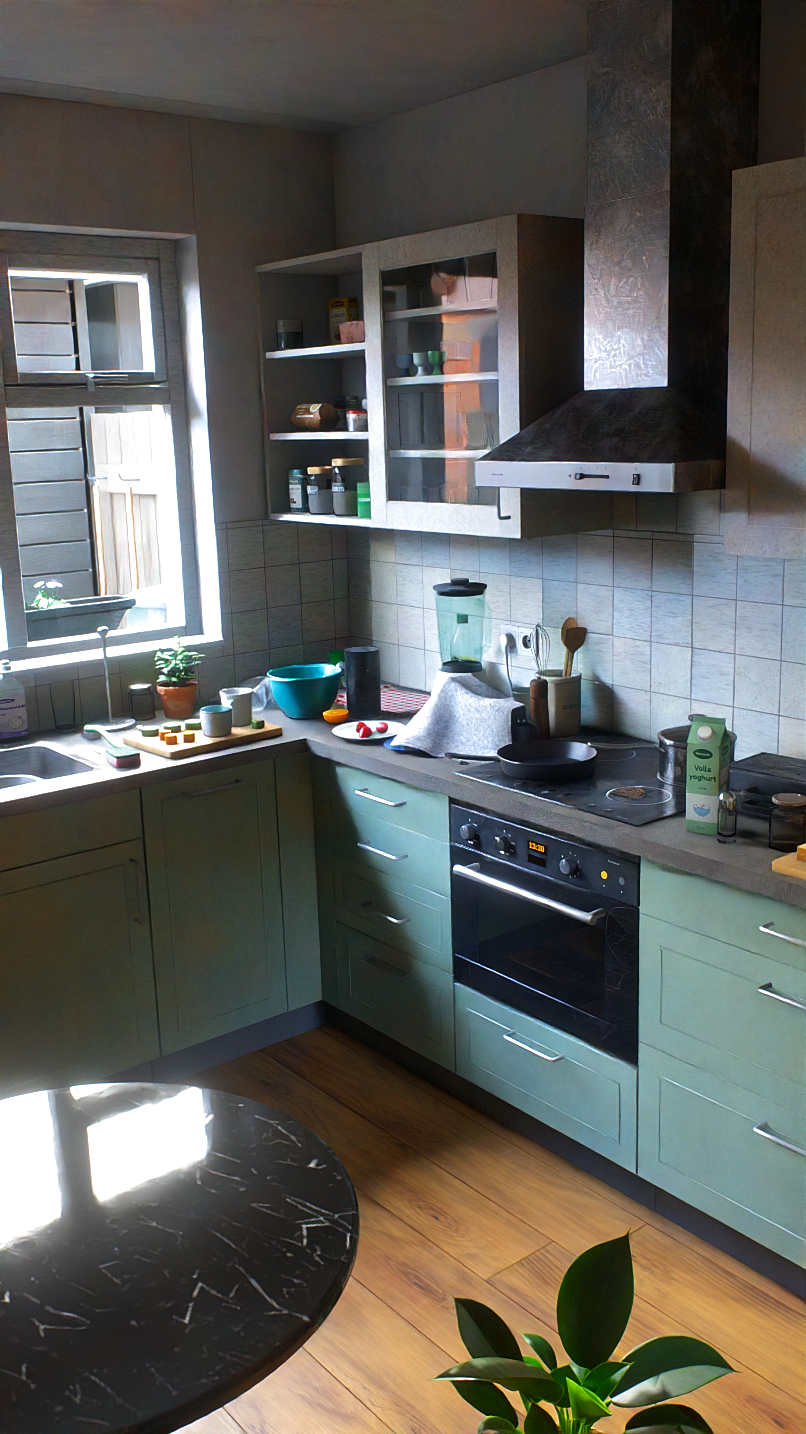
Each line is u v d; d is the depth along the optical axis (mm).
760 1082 2540
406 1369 2466
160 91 3431
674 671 3286
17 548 3721
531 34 3019
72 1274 1602
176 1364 1443
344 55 3144
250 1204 1733
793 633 2992
